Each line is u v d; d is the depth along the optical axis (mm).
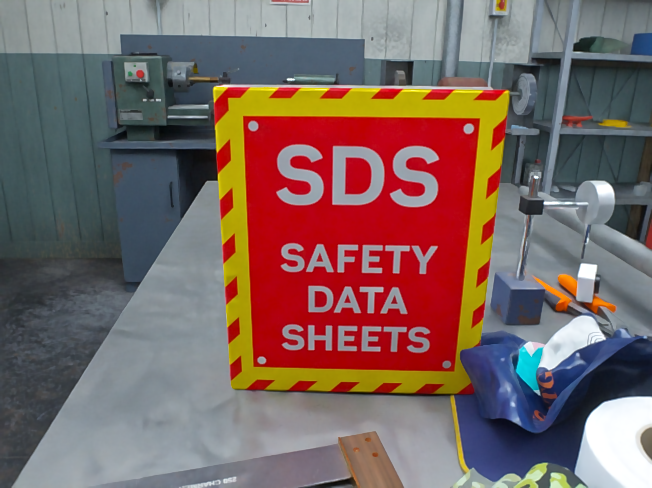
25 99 2883
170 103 2654
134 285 2757
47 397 1894
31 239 3150
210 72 2859
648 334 666
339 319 525
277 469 440
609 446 398
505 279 718
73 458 454
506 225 1148
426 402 544
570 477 372
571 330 562
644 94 3110
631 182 3292
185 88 2593
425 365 540
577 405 487
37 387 1949
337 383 550
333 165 475
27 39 2782
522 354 564
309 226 494
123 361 603
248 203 489
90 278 2924
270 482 427
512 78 2730
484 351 503
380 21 2878
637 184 3254
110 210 3125
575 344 556
